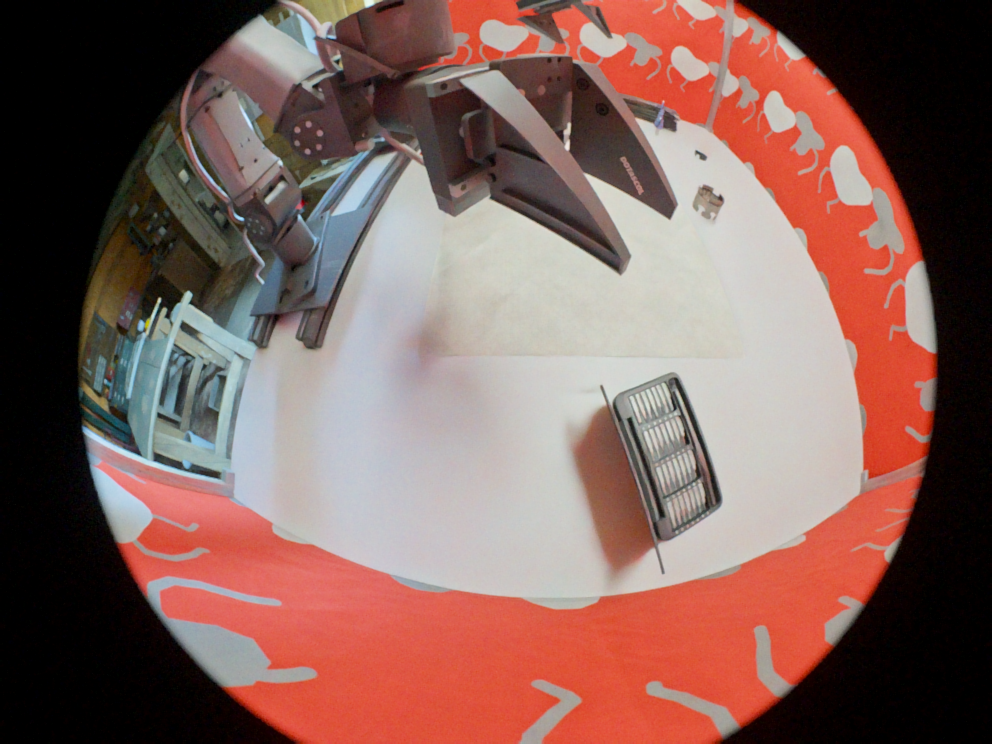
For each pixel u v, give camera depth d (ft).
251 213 0.619
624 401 0.804
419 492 0.790
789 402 0.769
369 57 0.239
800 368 0.813
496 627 0.456
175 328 2.123
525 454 0.816
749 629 0.206
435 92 0.225
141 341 2.131
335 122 0.373
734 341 0.891
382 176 1.331
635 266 1.042
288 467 0.829
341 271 1.021
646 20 0.786
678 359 0.887
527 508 0.756
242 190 0.525
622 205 1.198
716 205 1.060
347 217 1.159
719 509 0.677
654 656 0.262
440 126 0.289
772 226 1.180
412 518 0.759
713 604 0.388
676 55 1.104
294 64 0.205
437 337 0.978
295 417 0.905
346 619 0.346
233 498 0.754
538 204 0.378
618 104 0.301
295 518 0.752
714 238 1.109
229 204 0.556
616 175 0.423
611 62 1.493
